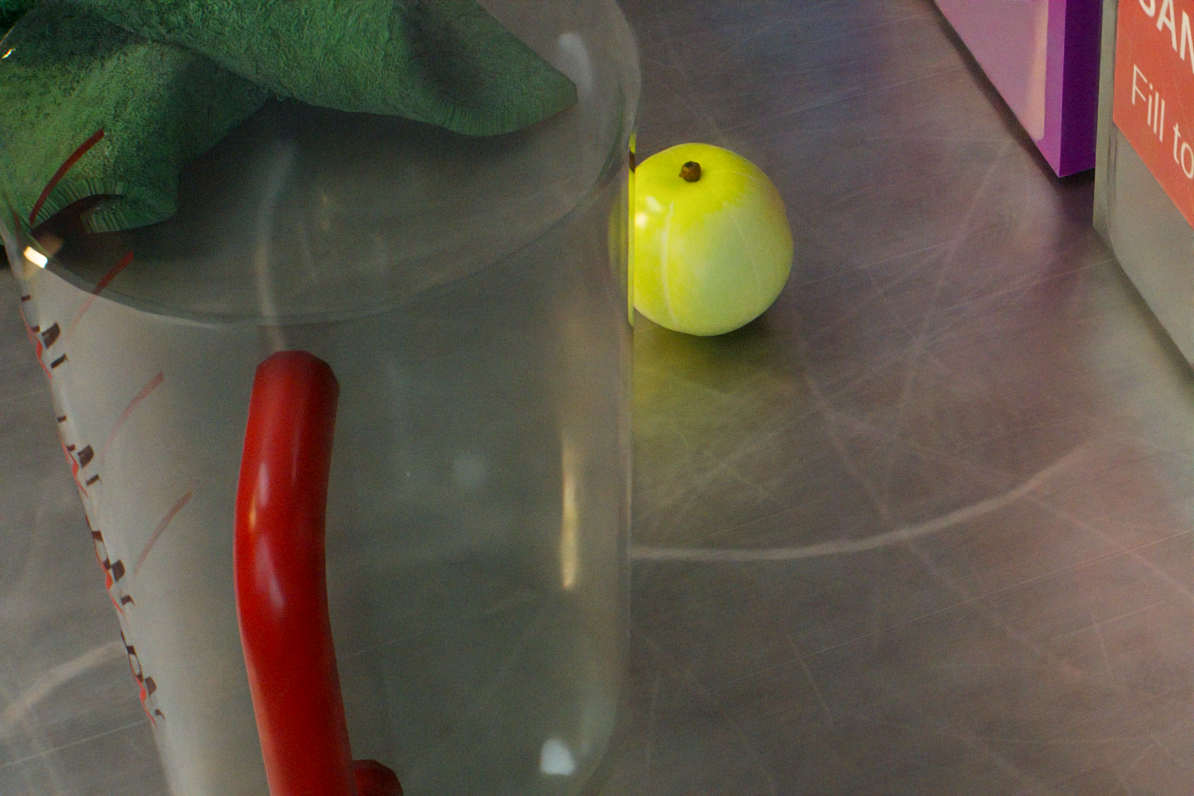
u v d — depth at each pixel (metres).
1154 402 0.604
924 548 0.570
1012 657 0.551
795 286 0.622
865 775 0.528
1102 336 0.617
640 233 0.589
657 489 0.576
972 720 0.539
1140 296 0.627
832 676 0.545
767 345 0.608
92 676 0.533
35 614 0.543
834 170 0.651
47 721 0.525
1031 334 0.616
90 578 0.550
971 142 0.661
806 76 0.675
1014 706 0.542
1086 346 0.615
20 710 0.526
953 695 0.543
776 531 0.570
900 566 0.566
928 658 0.549
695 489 0.577
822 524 0.572
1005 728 0.538
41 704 0.527
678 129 0.658
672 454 0.584
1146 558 0.572
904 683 0.545
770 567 0.563
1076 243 0.638
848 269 0.627
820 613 0.556
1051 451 0.591
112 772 0.518
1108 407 0.602
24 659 0.535
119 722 0.526
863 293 0.622
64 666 0.534
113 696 0.530
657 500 0.574
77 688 0.531
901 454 0.588
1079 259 0.635
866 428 0.593
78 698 0.529
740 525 0.571
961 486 0.583
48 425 0.578
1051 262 0.633
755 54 0.679
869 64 0.679
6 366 0.589
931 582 0.563
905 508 0.577
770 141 0.657
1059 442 0.593
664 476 0.579
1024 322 0.619
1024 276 0.629
